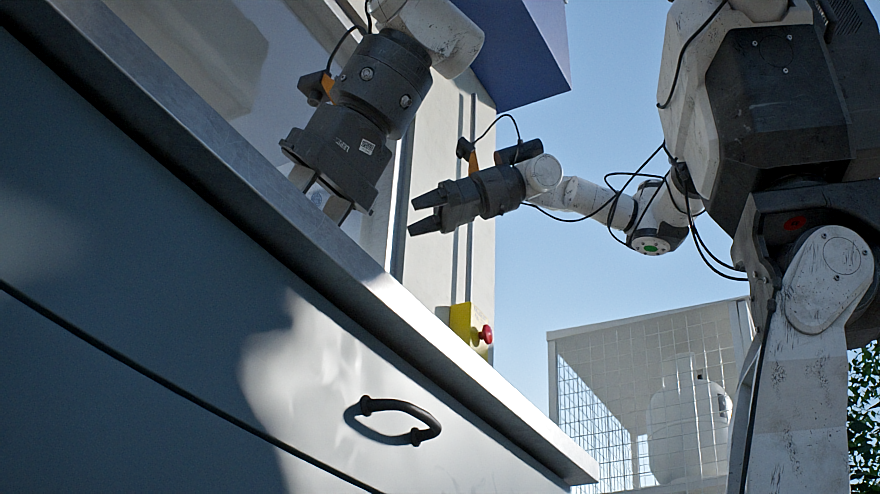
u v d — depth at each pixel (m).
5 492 0.375
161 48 2.610
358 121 0.736
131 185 0.522
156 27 2.526
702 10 0.916
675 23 0.952
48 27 0.449
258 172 0.598
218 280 0.586
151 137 0.539
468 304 2.127
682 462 2.304
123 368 0.480
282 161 3.126
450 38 0.777
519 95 2.849
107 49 0.473
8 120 0.433
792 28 0.886
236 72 2.706
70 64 0.477
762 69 0.868
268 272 0.645
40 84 0.461
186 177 0.578
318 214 0.662
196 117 0.543
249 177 0.586
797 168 0.860
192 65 2.679
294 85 2.754
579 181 1.449
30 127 0.448
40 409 0.412
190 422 0.523
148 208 0.533
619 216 1.461
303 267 0.682
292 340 0.653
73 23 0.449
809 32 0.882
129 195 0.519
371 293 0.715
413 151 2.171
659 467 2.369
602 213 1.460
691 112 0.963
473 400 0.923
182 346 0.535
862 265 0.744
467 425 0.918
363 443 0.713
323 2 1.954
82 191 0.480
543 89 2.815
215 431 0.544
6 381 0.395
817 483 0.669
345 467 0.678
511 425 0.992
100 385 0.459
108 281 0.485
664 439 2.370
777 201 0.828
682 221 1.379
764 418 0.707
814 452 0.686
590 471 1.182
